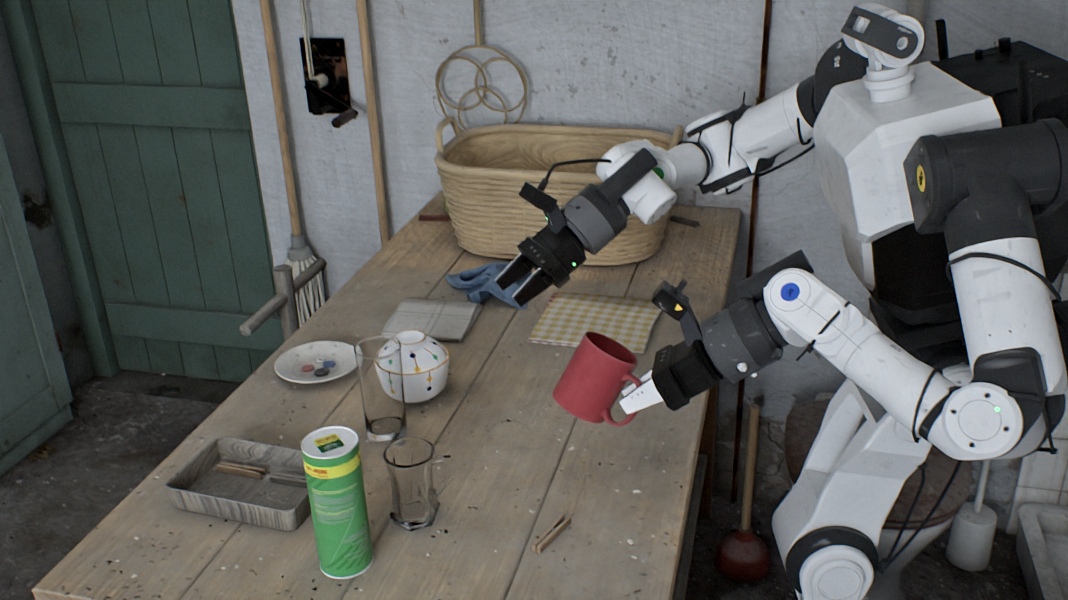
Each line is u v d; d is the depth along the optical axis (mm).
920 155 1089
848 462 1445
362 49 2329
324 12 2376
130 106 2915
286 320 2049
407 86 2402
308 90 2362
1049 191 1053
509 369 1645
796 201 2282
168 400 3222
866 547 1505
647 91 2261
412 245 2162
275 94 2434
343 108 2359
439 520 1286
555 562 1205
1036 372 981
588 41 2246
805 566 1499
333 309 1877
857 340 1117
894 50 1188
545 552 1222
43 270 3119
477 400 1558
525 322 1803
